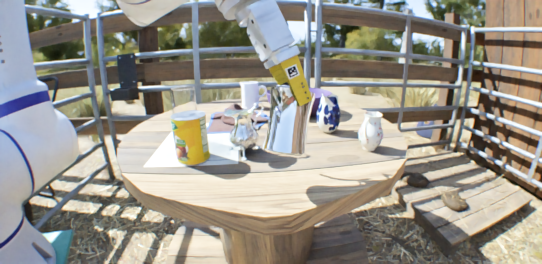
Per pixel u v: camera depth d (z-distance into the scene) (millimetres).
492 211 811
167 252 807
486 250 672
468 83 1493
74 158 405
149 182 353
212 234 907
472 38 1393
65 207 935
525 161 1009
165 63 1325
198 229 930
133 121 1392
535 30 825
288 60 279
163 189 336
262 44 300
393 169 404
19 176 224
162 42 12568
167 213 324
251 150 507
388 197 1214
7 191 191
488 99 1369
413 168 1364
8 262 152
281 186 363
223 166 428
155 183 352
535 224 688
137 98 1223
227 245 697
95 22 1169
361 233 946
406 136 2211
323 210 317
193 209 309
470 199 946
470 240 762
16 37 250
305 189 353
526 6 899
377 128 471
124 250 766
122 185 1271
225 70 1390
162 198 316
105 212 985
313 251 821
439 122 1801
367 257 763
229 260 729
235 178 386
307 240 725
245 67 1402
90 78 1121
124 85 1190
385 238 897
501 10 1124
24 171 237
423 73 1576
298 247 681
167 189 338
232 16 327
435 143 1629
